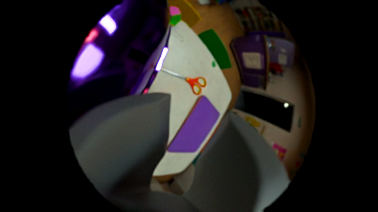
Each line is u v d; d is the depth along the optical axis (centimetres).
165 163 32.1
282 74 96.3
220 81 36.5
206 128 40.5
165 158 30.9
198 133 37.6
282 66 94.0
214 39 29.4
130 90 5.4
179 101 26.2
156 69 9.8
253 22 80.5
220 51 35.8
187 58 22.2
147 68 6.1
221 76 35.8
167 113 5.8
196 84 28.1
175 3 10.0
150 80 9.8
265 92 142.4
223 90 40.6
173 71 21.3
